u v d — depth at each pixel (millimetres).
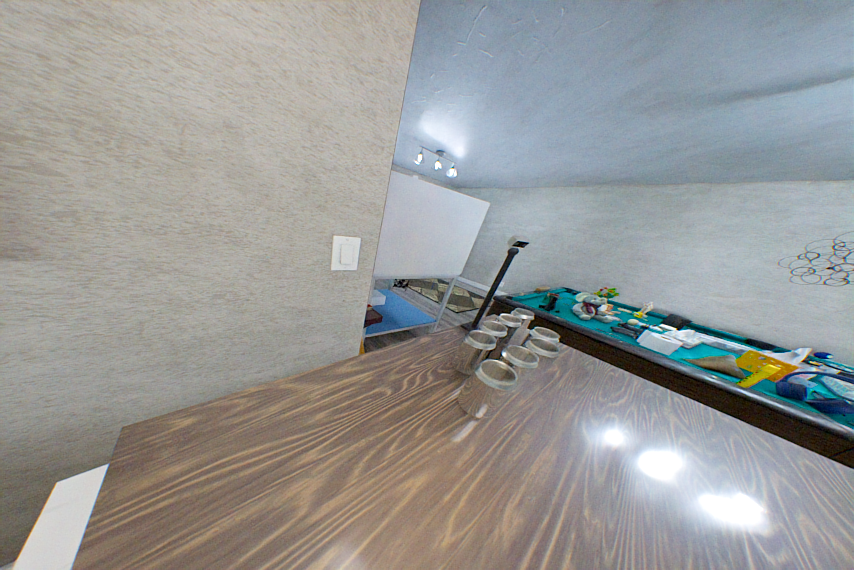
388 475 248
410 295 3143
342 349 736
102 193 289
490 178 3206
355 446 273
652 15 762
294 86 333
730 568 218
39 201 267
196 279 399
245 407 300
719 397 804
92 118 256
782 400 742
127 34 240
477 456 286
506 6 813
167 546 174
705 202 2106
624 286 2639
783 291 1864
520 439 321
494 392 307
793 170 1609
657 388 515
